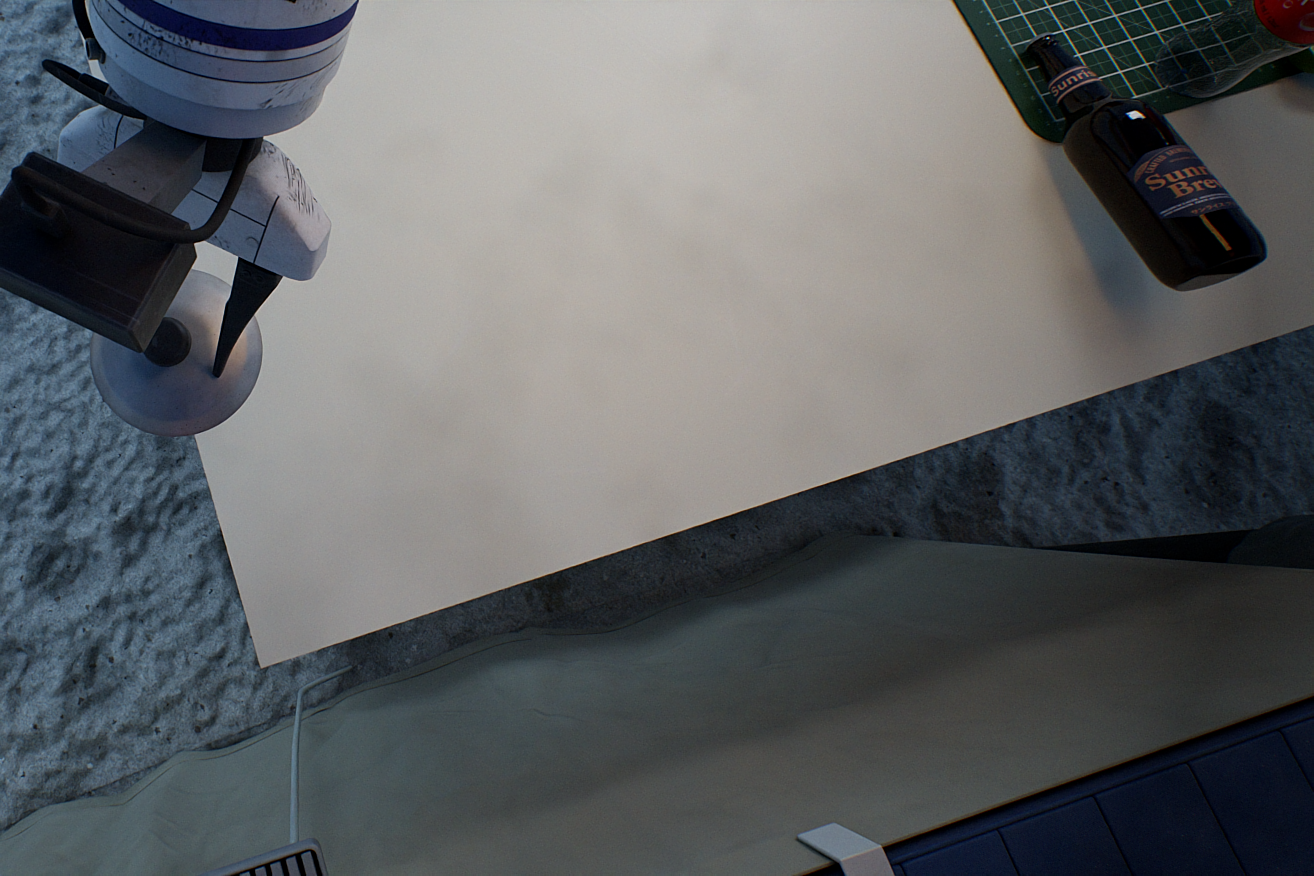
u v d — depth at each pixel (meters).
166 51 0.290
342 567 0.620
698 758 0.815
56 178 0.300
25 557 1.475
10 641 1.440
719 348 0.661
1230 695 0.644
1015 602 0.975
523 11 0.738
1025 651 0.817
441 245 0.683
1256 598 0.796
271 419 0.648
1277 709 0.621
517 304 0.671
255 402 0.651
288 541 0.625
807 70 0.723
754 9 0.738
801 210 0.690
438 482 0.636
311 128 0.710
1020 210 0.690
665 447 0.642
